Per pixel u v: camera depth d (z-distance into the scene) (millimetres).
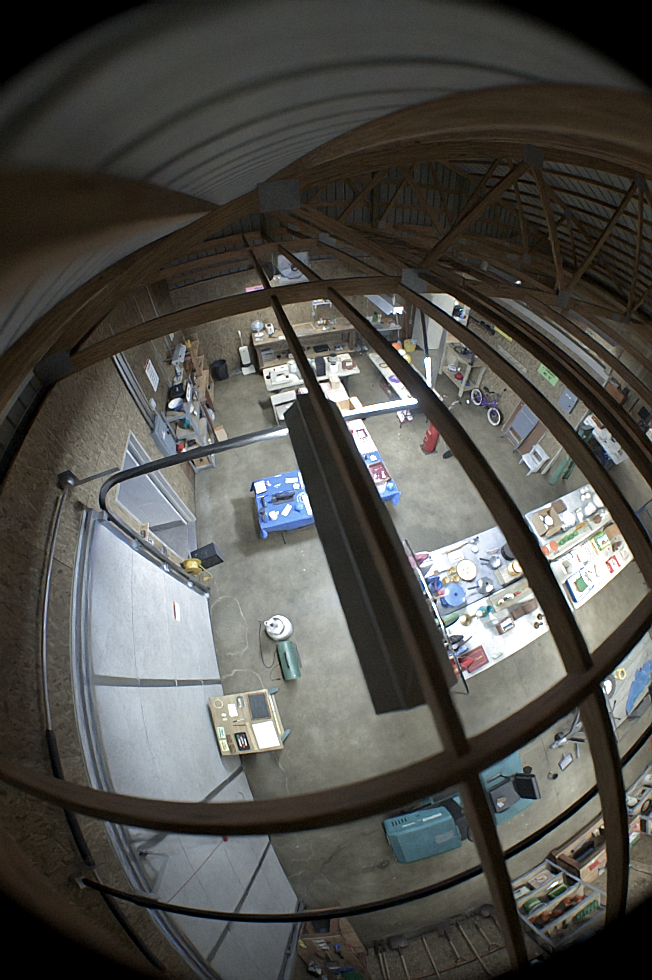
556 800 1618
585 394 907
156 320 1544
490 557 3205
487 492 806
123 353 2748
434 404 976
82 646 1220
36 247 64
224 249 4567
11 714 528
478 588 2959
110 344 1527
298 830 291
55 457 1490
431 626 767
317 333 6108
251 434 1810
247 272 5057
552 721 366
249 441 1851
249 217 4142
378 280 1760
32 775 266
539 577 629
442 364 6315
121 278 1216
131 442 2896
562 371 998
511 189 3415
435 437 4760
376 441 5313
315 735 2738
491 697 2814
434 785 335
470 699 2845
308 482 1078
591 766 1765
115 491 2279
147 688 1681
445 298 5944
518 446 5082
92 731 936
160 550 2905
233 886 784
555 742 2040
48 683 869
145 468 1751
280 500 3770
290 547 4200
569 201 2370
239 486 4846
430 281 1670
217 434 5228
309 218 1297
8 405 1113
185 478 4439
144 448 3098
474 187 4003
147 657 1877
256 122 204
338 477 992
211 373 6845
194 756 1750
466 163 3131
